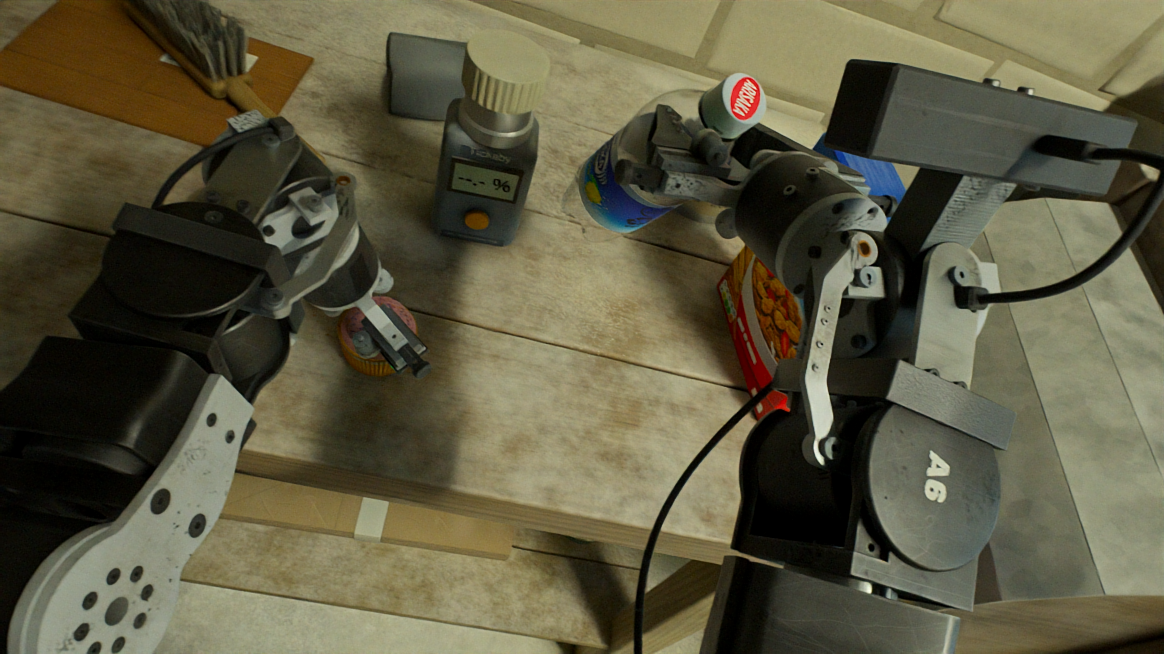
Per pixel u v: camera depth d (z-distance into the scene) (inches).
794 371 12.00
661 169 13.75
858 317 10.92
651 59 36.45
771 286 24.87
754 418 25.73
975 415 9.69
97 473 10.35
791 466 10.68
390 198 26.37
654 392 25.04
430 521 43.30
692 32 34.95
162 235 11.57
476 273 25.62
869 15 33.54
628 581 46.28
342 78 29.16
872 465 9.04
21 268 20.71
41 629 8.55
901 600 28.02
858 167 21.68
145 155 24.19
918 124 8.94
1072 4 32.17
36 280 20.65
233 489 40.89
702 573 32.71
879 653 9.02
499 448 22.08
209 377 11.22
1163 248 31.05
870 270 10.24
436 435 21.70
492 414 22.66
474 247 26.26
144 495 10.02
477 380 23.19
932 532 9.24
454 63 31.24
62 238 21.61
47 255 21.17
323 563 41.40
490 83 20.34
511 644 50.83
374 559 42.36
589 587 45.30
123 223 11.52
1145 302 30.07
